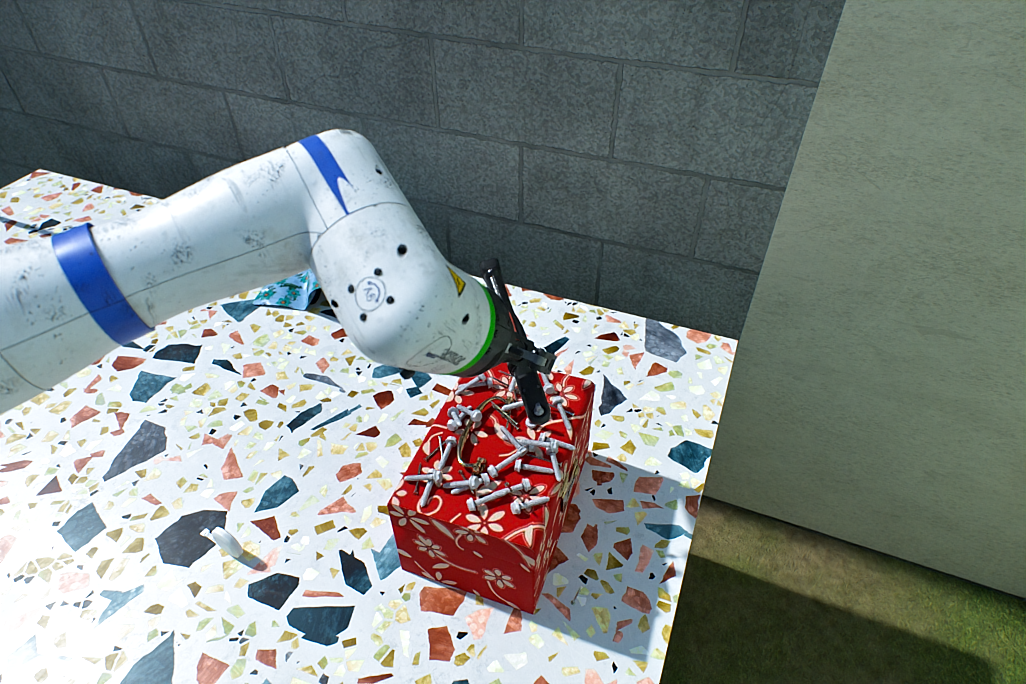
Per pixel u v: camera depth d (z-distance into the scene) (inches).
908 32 41.74
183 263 20.99
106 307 20.35
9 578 38.79
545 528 33.53
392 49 56.08
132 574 38.76
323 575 38.43
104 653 35.55
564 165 56.66
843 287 53.96
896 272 51.53
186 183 77.35
